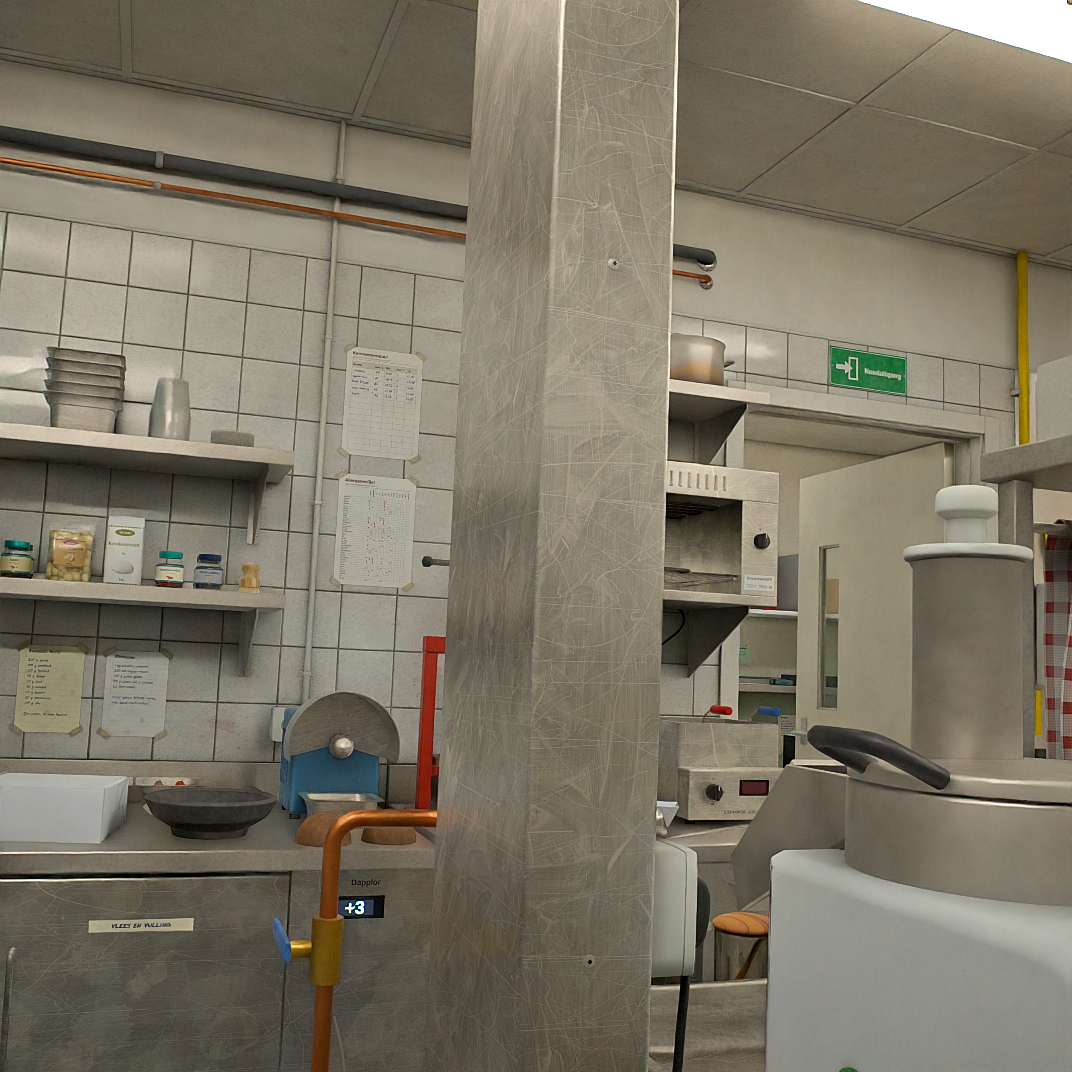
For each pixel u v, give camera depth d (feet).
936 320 12.040
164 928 6.809
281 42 8.730
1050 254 12.314
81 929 6.656
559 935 2.236
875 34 8.260
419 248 10.156
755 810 9.100
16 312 8.947
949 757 2.509
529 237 2.514
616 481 2.369
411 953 7.315
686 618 10.691
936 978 2.054
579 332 2.372
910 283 11.969
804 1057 2.429
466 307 3.002
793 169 10.574
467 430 2.894
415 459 9.937
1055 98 9.032
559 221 2.380
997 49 8.368
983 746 2.485
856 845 2.414
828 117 9.545
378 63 8.966
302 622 9.484
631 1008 2.273
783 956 2.540
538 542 2.303
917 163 10.321
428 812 3.260
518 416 2.490
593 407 2.367
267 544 9.447
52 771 8.679
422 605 9.845
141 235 9.328
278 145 9.807
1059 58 7.890
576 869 2.261
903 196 11.050
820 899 2.422
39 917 6.586
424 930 7.357
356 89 9.424
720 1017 3.645
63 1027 6.573
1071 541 3.866
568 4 2.436
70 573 8.216
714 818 8.973
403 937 7.307
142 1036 6.712
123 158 9.219
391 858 7.264
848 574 13.935
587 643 2.313
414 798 9.608
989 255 12.374
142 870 6.756
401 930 7.307
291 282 9.716
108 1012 6.662
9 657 8.702
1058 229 11.659
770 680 19.726
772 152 10.249
